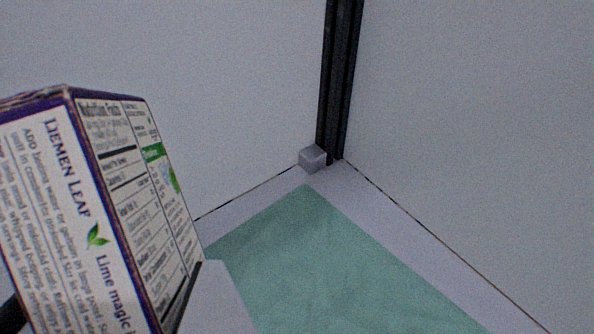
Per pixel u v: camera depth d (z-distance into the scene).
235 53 0.342
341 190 0.452
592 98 0.264
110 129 0.126
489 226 0.366
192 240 0.172
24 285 0.111
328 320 0.366
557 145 0.293
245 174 0.431
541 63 0.278
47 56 0.262
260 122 0.402
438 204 0.400
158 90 0.320
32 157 0.108
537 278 0.351
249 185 0.444
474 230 0.380
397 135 0.402
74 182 0.109
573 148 0.286
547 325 0.364
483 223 0.369
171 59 0.312
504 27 0.286
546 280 0.345
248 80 0.365
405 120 0.386
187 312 0.115
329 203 0.440
